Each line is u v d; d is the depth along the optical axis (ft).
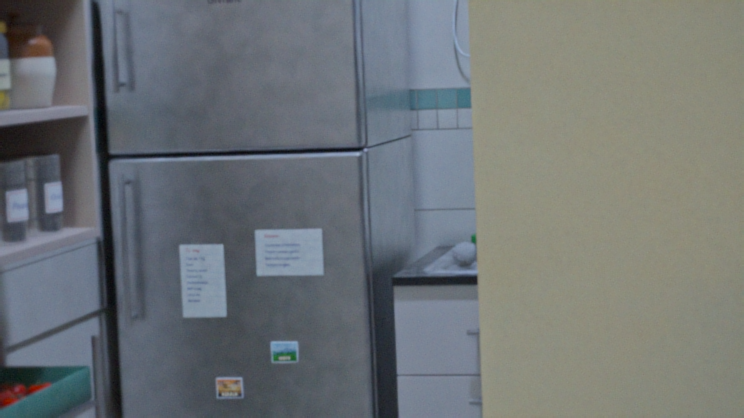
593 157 5.856
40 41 10.841
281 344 13.022
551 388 5.955
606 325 5.898
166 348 13.230
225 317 13.114
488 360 5.990
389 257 13.672
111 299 13.504
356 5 12.744
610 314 5.892
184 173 13.078
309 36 12.793
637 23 5.788
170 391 13.255
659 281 5.849
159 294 13.203
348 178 12.829
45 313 12.252
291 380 13.054
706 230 5.803
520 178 5.912
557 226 5.901
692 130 5.783
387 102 13.731
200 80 12.989
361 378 12.944
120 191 12.985
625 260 5.865
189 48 12.984
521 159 5.906
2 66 10.296
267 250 12.991
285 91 12.866
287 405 13.078
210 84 12.976
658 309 5.858
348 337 12.936
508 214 5.931
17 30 10.793
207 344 13.162
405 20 14.508
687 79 5.771
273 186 12.949
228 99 12.959
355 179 12.819
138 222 13.185
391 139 13.862
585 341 5.917
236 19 12.892
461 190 14.724
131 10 13.048
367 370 12.935
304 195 12.907
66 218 11.334
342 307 12.925
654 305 5.859
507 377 5.982
